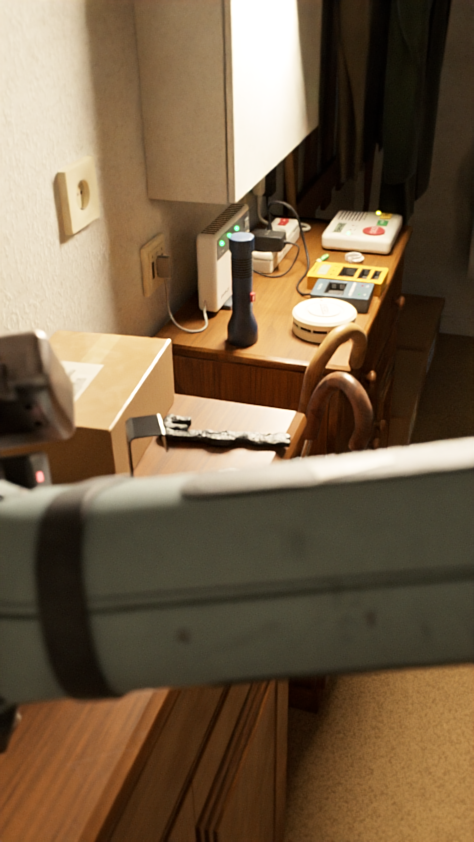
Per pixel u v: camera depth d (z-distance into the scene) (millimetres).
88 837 522
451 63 2708
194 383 1362
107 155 1144
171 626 252
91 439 784
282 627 246
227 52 1144
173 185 1269
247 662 254
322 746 1626
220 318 1415
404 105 1903
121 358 898
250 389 1333
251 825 1024
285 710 1193
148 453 885
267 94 1325
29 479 421
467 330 3146
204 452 884
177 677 261
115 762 564
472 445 265
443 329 3175
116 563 255
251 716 936
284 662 252
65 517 264
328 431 1329
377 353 1632
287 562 244
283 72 1393
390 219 1730
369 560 240
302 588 244
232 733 893
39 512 272
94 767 561
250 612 247
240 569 247
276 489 257
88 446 790
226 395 1354
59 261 1063
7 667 271
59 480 821
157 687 269
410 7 1799
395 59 1863
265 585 246
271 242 1554
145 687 267
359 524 242
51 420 433
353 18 1832
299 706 1697
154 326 1398
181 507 259
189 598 250
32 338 415
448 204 2942
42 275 1028
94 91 1083
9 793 545
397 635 242
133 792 601
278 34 1333
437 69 2187
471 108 2759
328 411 1310
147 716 599
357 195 3028
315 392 1139
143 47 1175
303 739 1641
